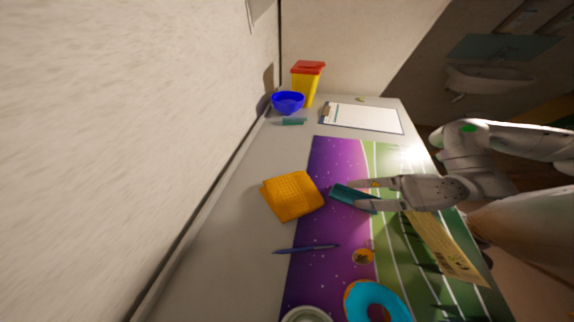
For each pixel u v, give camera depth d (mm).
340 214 329
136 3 144
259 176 399
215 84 285
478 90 1055
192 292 246
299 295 242
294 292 244
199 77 242
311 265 268
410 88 1412
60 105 116
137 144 176
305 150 463
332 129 533
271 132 523
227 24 276
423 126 1801
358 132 521
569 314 775
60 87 113
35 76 102
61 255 137
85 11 116
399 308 210
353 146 472
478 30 977
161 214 236
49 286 134
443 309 230
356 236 299
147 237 221
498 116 1518
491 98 1365
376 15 460
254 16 336
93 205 150
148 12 155
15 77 96
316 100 674
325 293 243
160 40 173
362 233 303
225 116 346
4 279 110
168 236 262
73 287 151
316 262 271
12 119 98
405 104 1579
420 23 459
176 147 232
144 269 230
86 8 116
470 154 254
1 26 88
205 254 282
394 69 593
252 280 256
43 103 108
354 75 643
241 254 281
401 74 1311
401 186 262
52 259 132
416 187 230
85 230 149
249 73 410
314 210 335
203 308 234
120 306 206
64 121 119
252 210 338
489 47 1041
